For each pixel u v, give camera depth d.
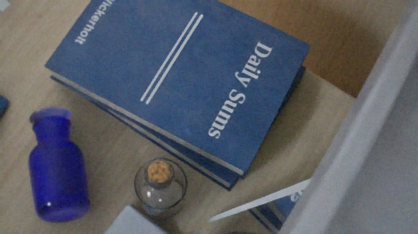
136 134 0.577
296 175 0.570
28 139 0.567
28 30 0.616
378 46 0.749
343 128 0.090
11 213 0.536
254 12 0.865
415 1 0.093
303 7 0.779
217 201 0.555
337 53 0.825
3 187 0.546
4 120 0.573
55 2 0.632
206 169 0.550
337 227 0.088
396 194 0.090
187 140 0.515
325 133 0.590
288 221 0.086
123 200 0.549
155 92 0.531
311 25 0.804
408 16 0.092
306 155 0.579
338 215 0.089
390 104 0.084
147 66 0.541
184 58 0.546
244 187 0.562
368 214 0.089
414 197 0.090
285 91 0.539
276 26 0.862
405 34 0.089
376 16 0.699
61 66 0.536
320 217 0.076
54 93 0.589
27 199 0.543
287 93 0.570
